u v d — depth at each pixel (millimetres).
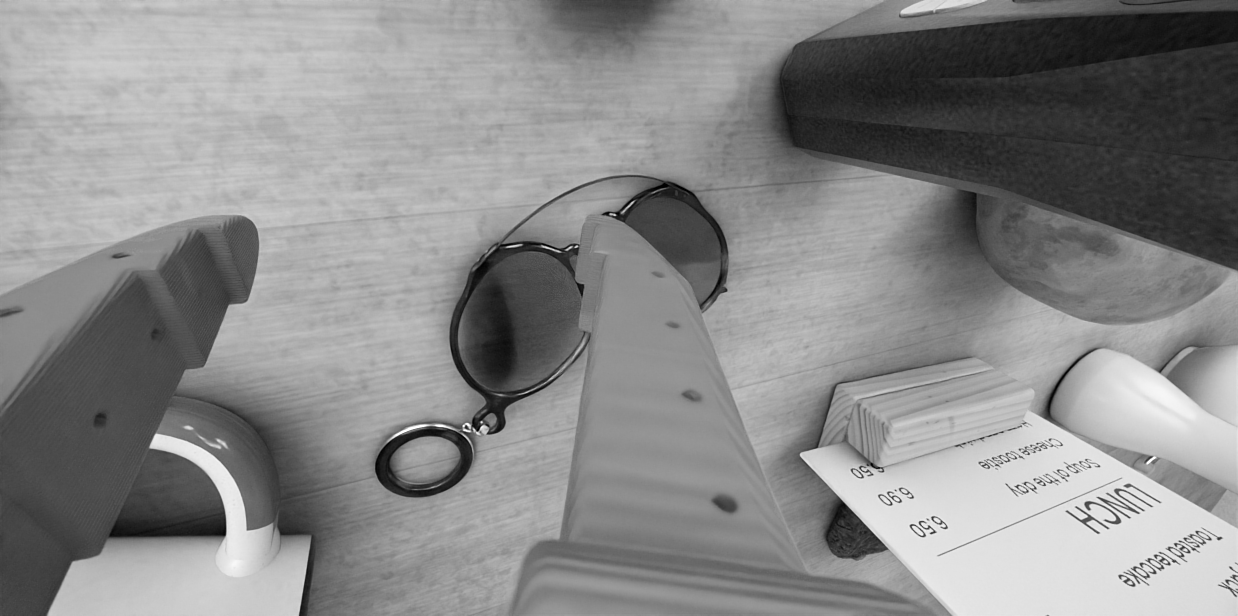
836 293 187
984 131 88
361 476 144
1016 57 79
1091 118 71
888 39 104
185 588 99
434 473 153
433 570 169
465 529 167
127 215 99
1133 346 313
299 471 136
